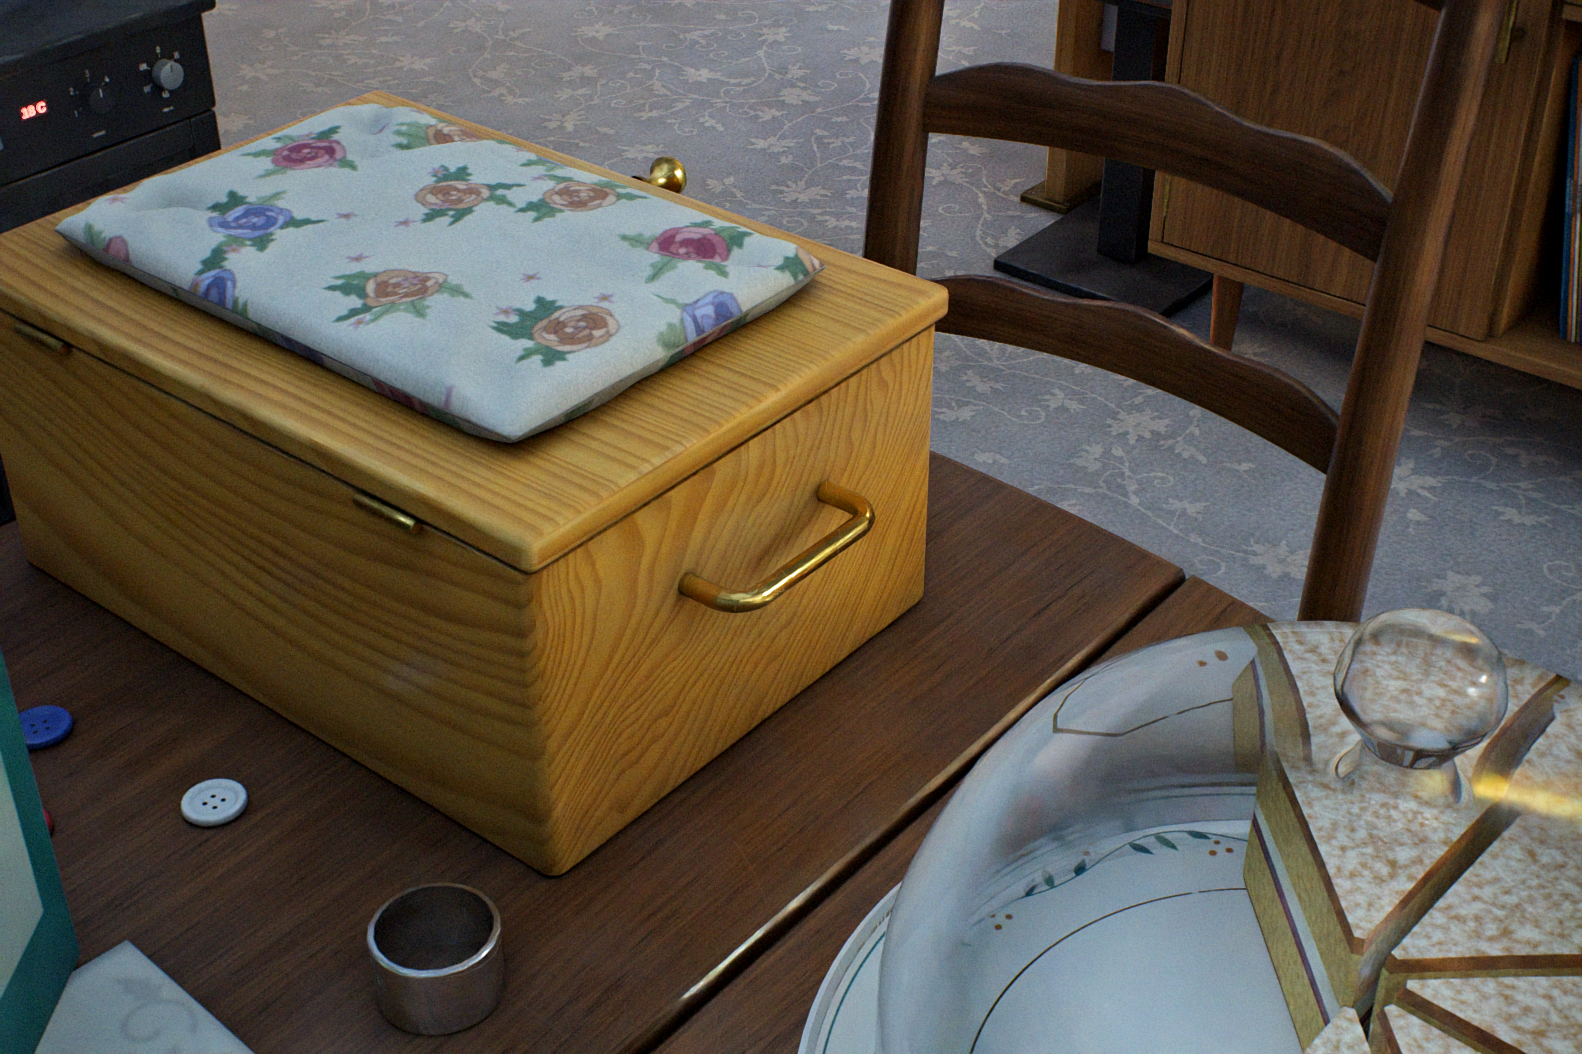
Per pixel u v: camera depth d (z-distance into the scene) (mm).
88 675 851
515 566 672
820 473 791
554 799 729
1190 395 1302
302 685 804
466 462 704
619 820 765
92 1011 692
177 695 840
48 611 889
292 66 3462
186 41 2135
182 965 714
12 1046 659
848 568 833
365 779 796
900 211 1357
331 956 717
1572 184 2211
